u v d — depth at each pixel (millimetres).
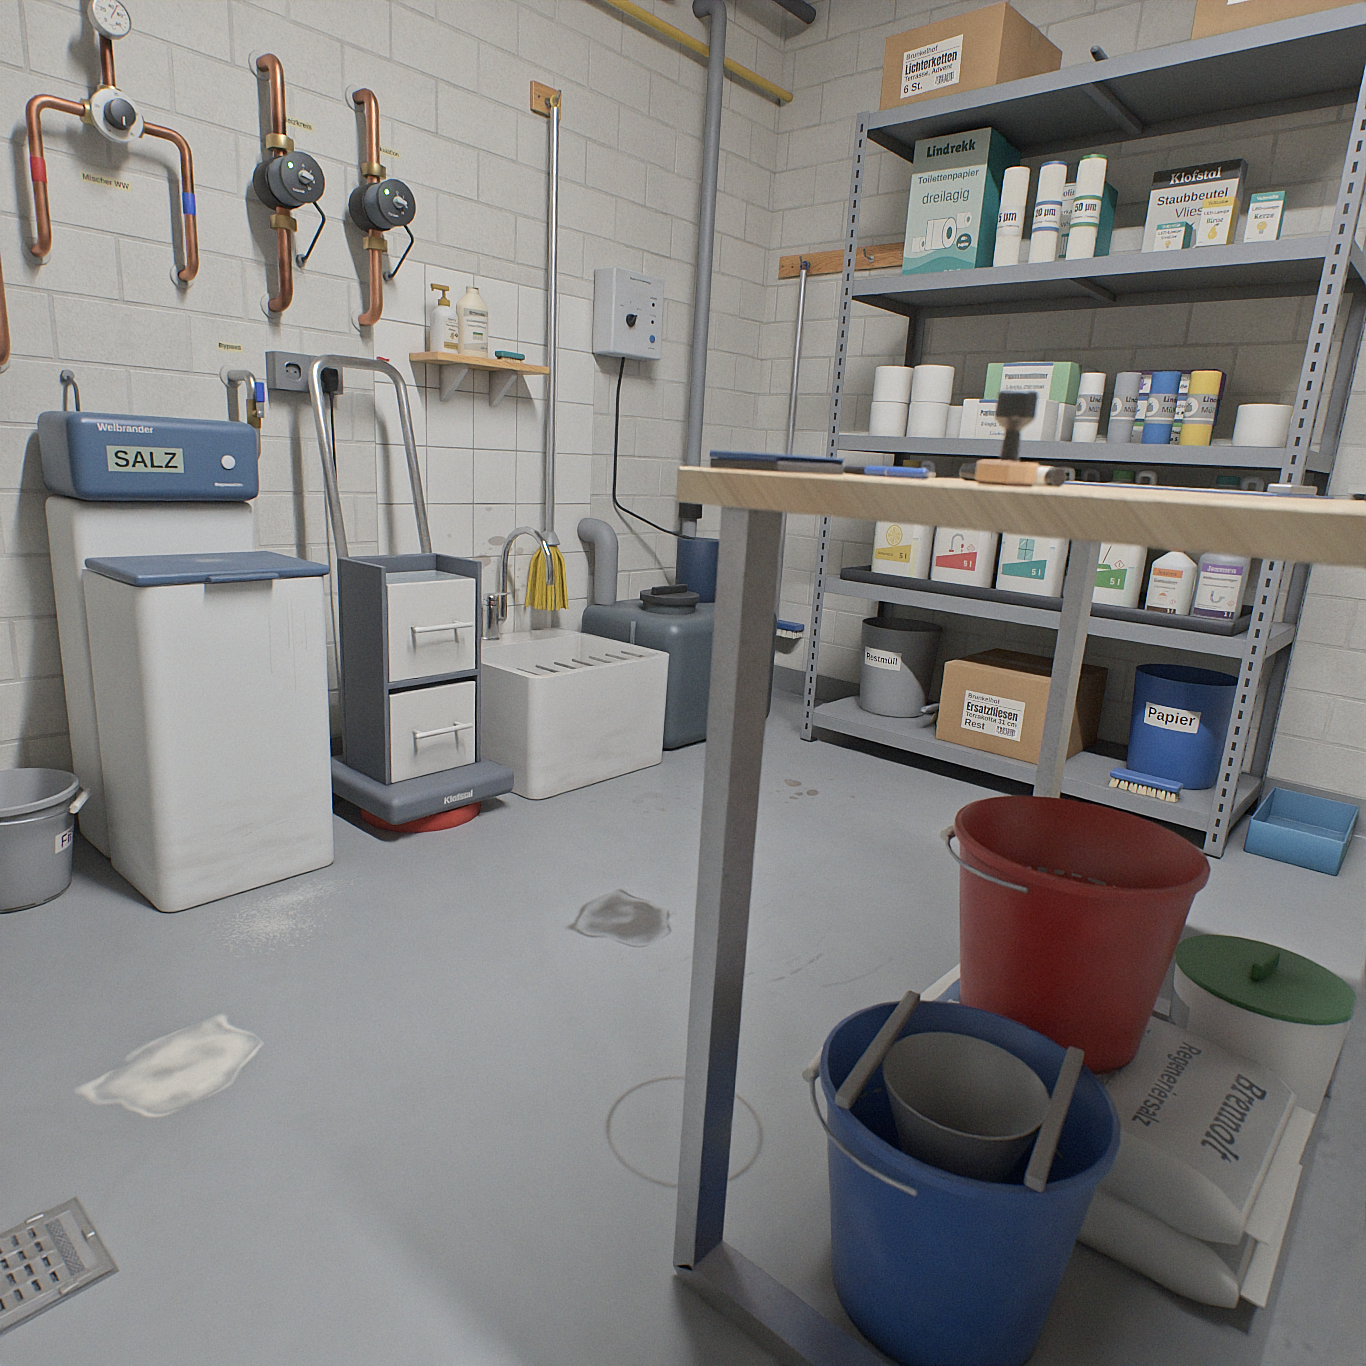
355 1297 948
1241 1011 1198
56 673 1896
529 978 1535
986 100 2289
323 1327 915
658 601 2735
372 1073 1285
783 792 2465
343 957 1568
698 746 2819
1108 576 2369
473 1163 1134
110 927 1620
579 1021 1427
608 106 2650
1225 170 2241
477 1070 1303
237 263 1998
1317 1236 569
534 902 1793
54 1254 970
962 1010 1058
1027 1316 866
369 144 2084
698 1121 931
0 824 1574
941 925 1790
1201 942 1345
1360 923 1895
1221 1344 947
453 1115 1213
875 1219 872
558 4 2461
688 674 2707
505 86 2393
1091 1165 910
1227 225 2049
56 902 1694
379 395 2303
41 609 1854
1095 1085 937
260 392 1952
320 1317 925
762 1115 1243
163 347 1923
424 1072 1293
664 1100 1262
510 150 2441
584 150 2618
